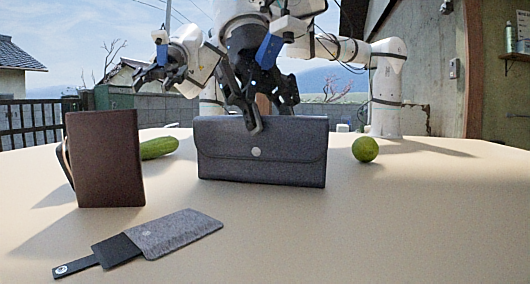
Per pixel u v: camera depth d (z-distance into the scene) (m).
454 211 0.208
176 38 0.575
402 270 0.131
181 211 0.218
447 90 1.474
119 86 2.154
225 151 0.319
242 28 0.316
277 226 0.205
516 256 0.117
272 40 0.292
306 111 9.168
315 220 0.215
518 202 0.204
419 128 1.672
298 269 0.144
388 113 0.852
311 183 0.304
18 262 0.110
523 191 0.236
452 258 0.133
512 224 0.160
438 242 0.157
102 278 0.118
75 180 0.208
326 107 8.943
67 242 0.148
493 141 1.081
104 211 0.213
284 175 0.311
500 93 1.047
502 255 0.122
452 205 0.224
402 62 0.810
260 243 0.177
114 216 0.205
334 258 0.154
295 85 0.356
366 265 0.142
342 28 4.515
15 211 0.180
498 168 0.368
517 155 0.498
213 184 0.322
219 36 0.346
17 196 0.218
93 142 0.209
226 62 0.288
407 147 0.647
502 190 0.250
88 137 0.206
